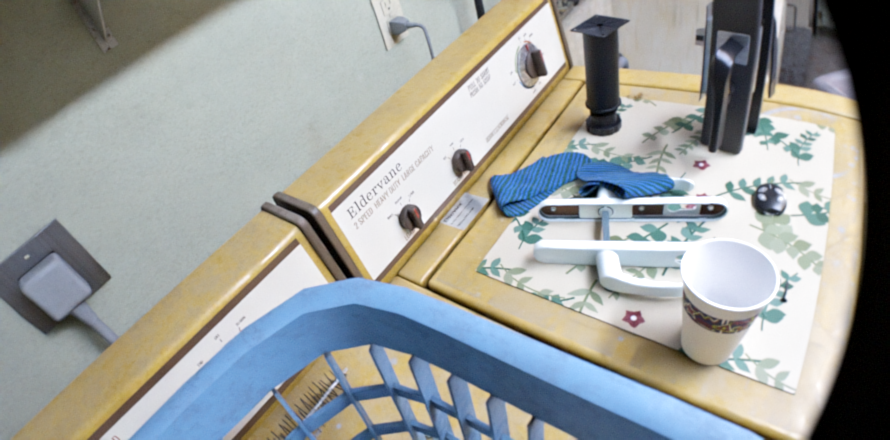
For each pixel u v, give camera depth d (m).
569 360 0.223
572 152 0.707
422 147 0.666
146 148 0.601
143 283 0.644
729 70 0.481
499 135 0.781
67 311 0.538
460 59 0.735
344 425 0.509
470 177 0.744
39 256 0.533
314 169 0.635
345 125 0.842
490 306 0.558
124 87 0.562
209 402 0.297
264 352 0.312
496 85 0.761
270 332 0.311
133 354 0.477
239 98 0.679
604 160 0.672
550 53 0.860
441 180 0.700
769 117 0.607
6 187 0.494
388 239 0.644
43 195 0.525
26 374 0.553
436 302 0.281
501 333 0.248
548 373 0.222
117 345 0.497
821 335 0.372
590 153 0.694
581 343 0.479
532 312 0.530
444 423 0.355
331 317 0.314
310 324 0.320
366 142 0.640
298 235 0.549
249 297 0.517
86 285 0.552
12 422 0.550
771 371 0.374
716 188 0.556
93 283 0.589
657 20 1.271
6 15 0.451
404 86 0.732
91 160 0.556
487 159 0.768
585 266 0.548
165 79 0.596
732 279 0.391
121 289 0.623
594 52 0.630
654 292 0.470
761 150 0.570
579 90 0.857
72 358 0.594
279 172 0.764
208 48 0.626
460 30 1.013
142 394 0.451
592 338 0.479
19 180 0.502
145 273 0.643
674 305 0.467
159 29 0.573
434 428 0.346
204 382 0.296
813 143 0.539
